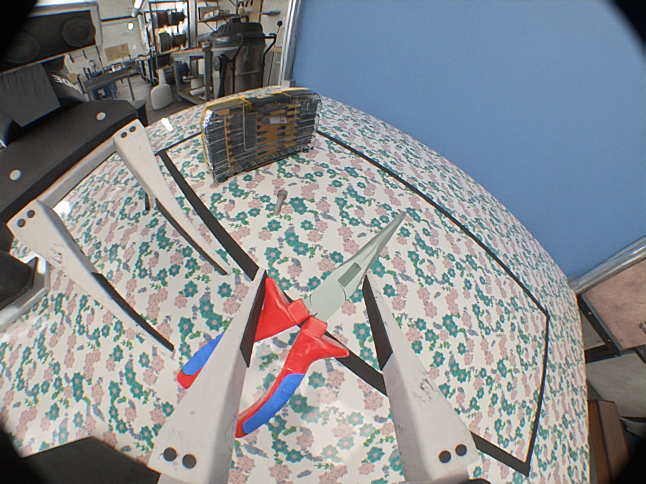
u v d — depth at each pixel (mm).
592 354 448
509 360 224
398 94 552
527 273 359
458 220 401
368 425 167
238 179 349
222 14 1225
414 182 445
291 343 215
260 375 186
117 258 211
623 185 172
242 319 85
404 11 329
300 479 116
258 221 303
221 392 51
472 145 495
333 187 377
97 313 156
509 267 355
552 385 187
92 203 249
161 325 186
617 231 216
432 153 584
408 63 456
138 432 98
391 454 143
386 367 80
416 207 392
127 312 65
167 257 238
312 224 318
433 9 280
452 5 243
